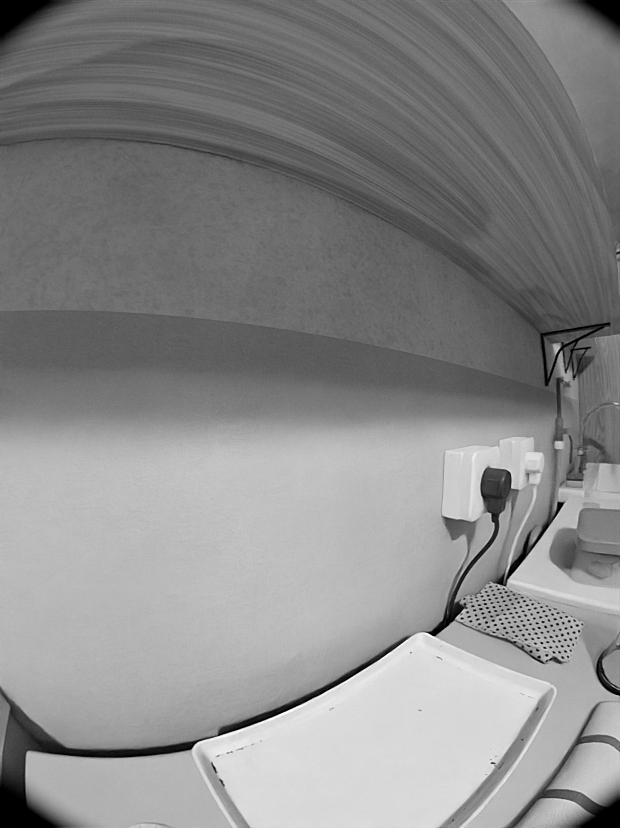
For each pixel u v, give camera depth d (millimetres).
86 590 122
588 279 303
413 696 165
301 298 215
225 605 173
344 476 234
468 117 118
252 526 189
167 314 161
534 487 378
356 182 214
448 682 174
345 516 233
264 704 179
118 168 130
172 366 164
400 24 52
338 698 172
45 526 113
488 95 92
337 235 238
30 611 94
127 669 124
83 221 123
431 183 204
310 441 217
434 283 321
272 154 177
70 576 117
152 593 146
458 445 334
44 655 90
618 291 302
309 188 222
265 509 195
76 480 128
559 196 168
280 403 204
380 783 78
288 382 208
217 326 180
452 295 344
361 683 189
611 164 626
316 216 226
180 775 71
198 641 158
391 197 233
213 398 178
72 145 103
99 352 138
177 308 165
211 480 175
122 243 141
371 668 198
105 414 140
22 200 91
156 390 158
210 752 100
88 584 123
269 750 112
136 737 107
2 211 83
